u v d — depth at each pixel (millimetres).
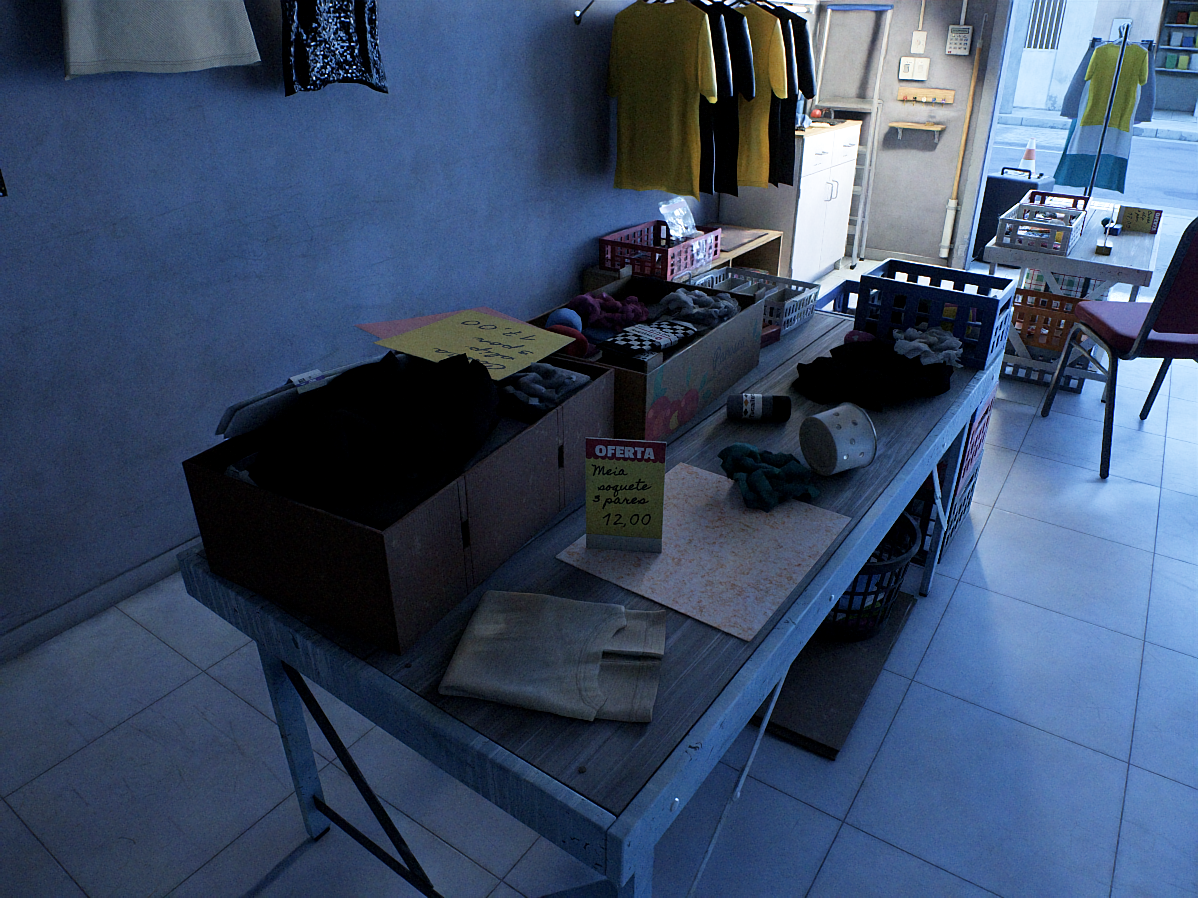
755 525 1190
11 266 1664
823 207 4370
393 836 1271
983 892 1356
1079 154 5618
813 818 1499
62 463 1860
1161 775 1565
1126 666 1848
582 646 943
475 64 2615
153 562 2116
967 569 2197
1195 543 2298
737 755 1635
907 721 1711
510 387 1163
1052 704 1747
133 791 1538
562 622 982
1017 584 2135
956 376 1704
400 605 918
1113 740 1651
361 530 879
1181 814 1482
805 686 1787
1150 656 1876
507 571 1092
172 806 1510
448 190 2667
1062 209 3313
